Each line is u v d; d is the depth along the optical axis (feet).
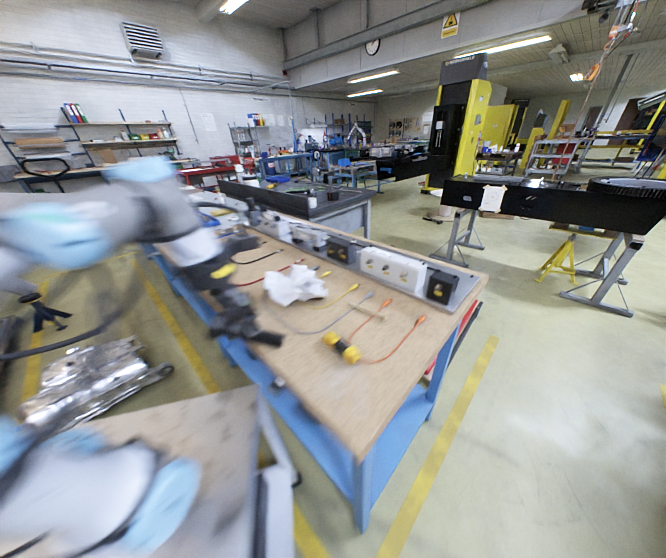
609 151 35.857
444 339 1.736
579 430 3.643
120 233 0.776
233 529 1.278
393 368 1.502
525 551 2.635
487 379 4.444
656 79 30.421
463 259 7.948
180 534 1.271
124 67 16.175
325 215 4.986
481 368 4.650
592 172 21.841
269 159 17.483
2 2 12.407
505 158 19.896
